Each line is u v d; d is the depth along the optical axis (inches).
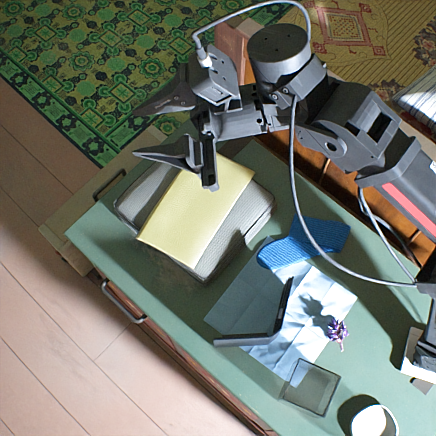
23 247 60.60
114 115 68.10
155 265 39.11
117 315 57.30
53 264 59.74
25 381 54.10
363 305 37.80
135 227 39.09
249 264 39.11
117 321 57.02
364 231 40.24
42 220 62.08
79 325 56.79
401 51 43.89
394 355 36.23
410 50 43.97
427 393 35.05
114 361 55.19
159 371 54.78
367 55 43.61
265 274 38.75
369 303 37.86
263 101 20.61
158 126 67.34
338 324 36.49
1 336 56.12
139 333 56.49
